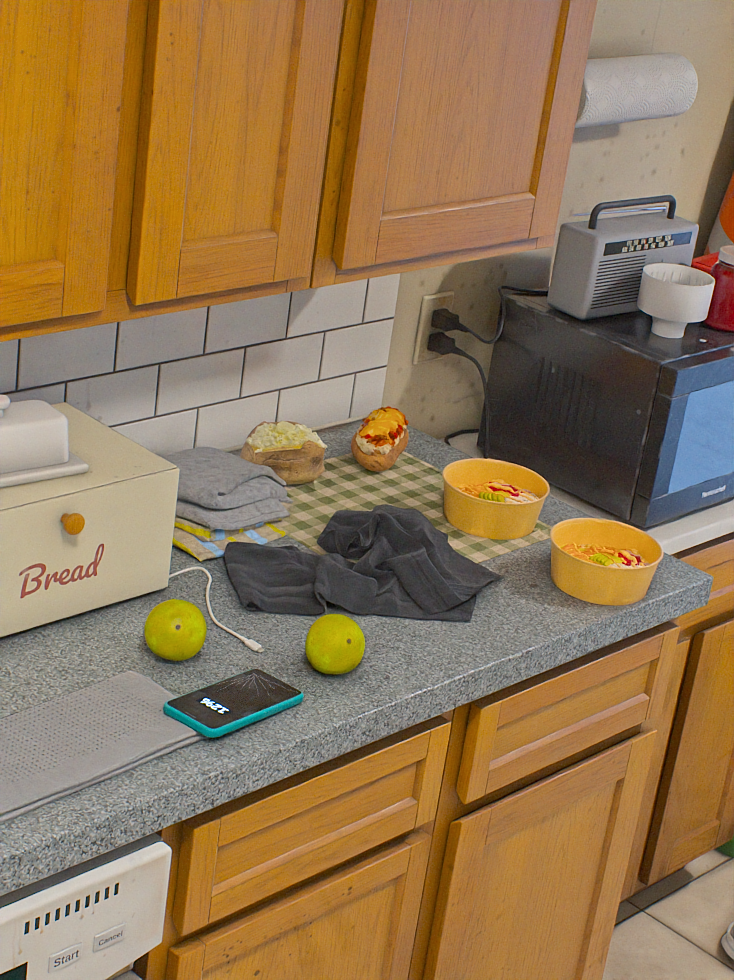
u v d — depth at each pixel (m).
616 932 3.390
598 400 2.875
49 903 1.871
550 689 2.429
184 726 2.043
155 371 2.600
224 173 2.124
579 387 2.896
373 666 2.241
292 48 2.125
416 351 2.990
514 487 2.693
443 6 2.274
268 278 2.225
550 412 2.946
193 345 2.633
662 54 3.039
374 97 2.238
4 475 2.150
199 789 1.979
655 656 2.593
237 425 2.756
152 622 2.159
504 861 2.526
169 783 1.959
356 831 2.237
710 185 3.409
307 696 2.157
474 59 2.349
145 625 2.170
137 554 2.269
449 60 2.317
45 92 1.912
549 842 2.593
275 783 2.119
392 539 2.456
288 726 2.093
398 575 2.408
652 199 2.945
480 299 3.062
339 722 2.115
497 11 2.346
